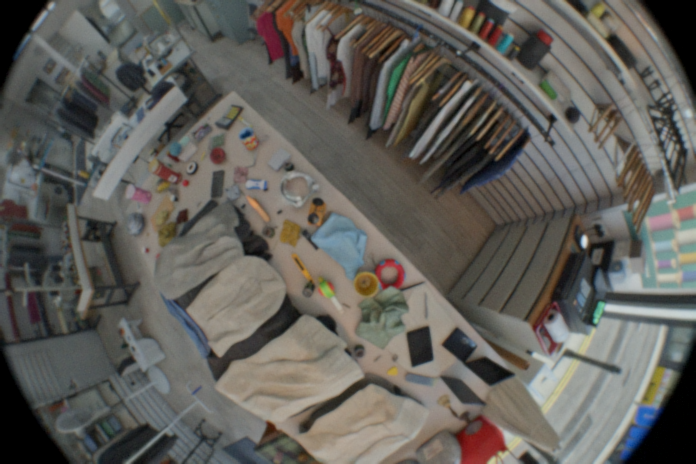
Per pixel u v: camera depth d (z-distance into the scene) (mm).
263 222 912
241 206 912
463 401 551
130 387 1037
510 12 425
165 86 1082
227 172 955
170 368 1427
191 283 670
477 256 1703
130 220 822
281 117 1943
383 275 878
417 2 630
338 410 655
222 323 662
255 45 2205
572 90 489
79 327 1042
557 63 466
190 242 684
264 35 1415
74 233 925
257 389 615
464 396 595
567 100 500
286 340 654
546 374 743
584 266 594
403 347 817
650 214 286
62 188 1596
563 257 726
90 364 944
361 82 1218
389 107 1208
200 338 714
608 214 564
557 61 459
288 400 583
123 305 1523
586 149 601
